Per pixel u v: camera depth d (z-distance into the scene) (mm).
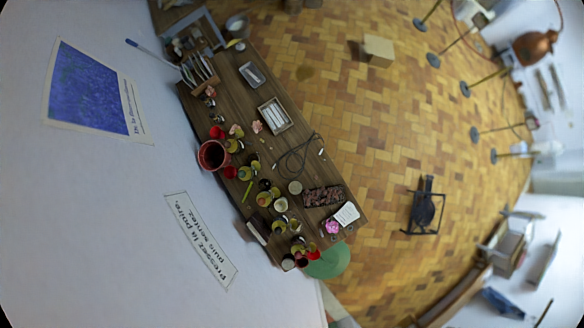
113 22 515
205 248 589
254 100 1092
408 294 1831
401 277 1849
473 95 1968
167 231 465
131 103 561
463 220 1877
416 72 1977
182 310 315
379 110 1950
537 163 1683
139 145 532
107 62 448
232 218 966
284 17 2016
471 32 2043
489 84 1984
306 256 961
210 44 1747
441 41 2012
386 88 1963
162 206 507
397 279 1849
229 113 1089
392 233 1882
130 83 593
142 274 286
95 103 350
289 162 1074
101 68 402
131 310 193
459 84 1968
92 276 159
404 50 1994
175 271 392
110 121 408
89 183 261
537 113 1626
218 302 451
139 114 596
